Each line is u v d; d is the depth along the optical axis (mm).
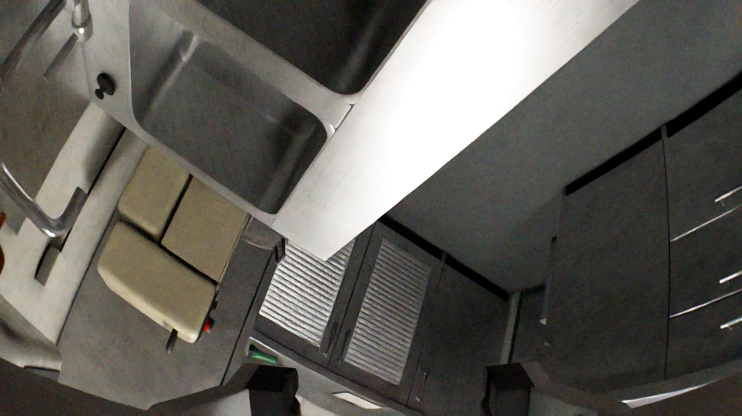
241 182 840
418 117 502
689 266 1052
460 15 383
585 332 1357
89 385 1083
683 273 1064
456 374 2414
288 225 841
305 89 532
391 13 578
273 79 537
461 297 2602
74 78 651
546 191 1950
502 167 1940
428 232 2574
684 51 1163
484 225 2326
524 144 1786
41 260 797
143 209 958
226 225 1067
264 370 104
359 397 2170
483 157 1937
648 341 1085
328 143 598
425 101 479
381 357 2255
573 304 1480
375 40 558
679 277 1074
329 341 2157
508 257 2483
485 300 2676
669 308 1072
